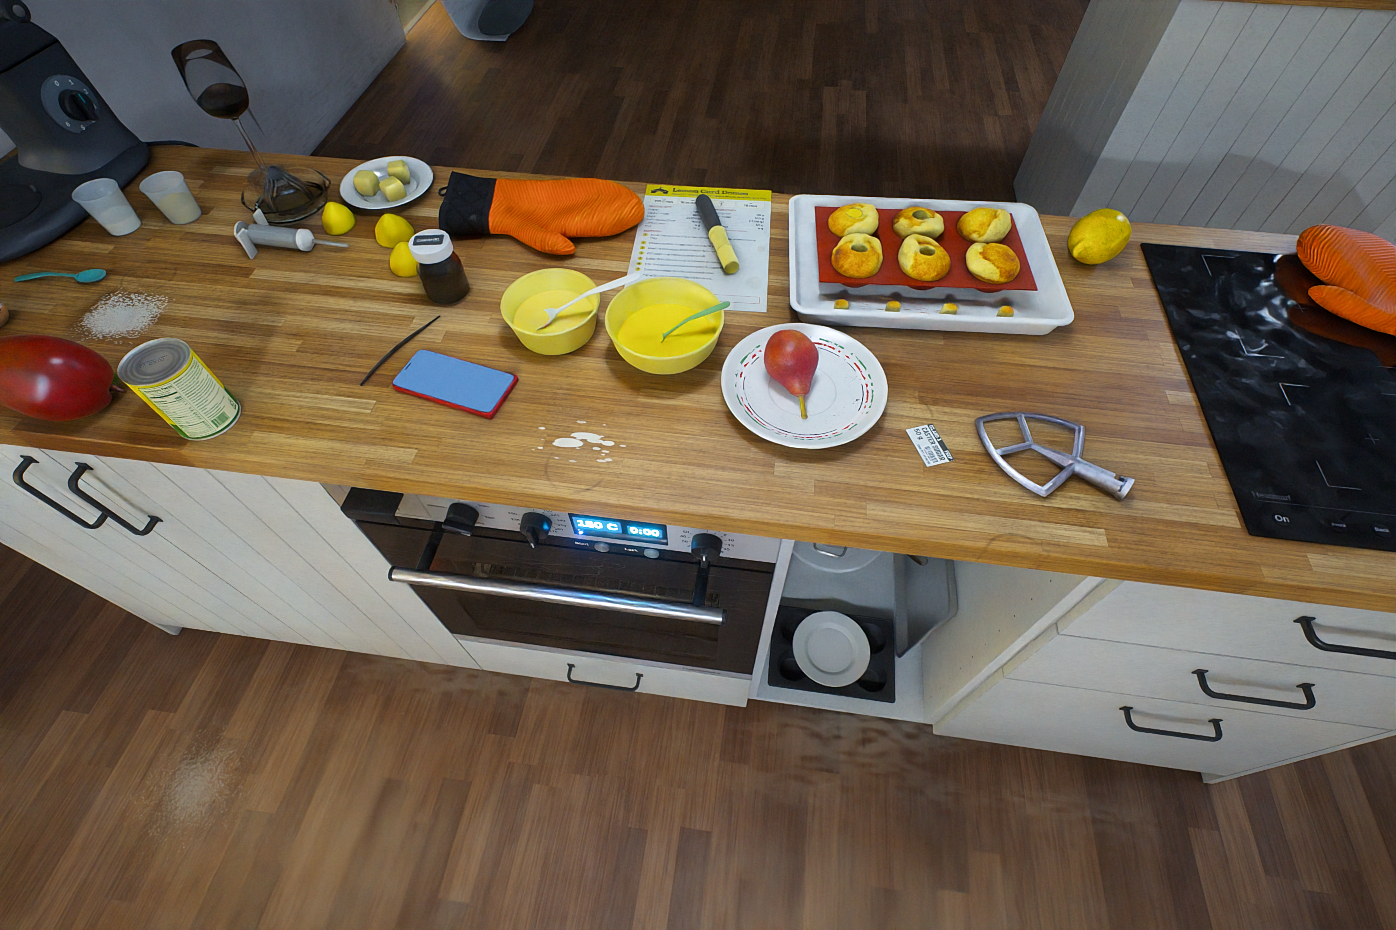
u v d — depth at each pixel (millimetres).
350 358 890
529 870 1342
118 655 1595
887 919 1294
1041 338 910
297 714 1516
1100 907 1305
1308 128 1830
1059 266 996
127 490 956
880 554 1637
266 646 1607
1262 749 1197
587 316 907
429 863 1349
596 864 1348
